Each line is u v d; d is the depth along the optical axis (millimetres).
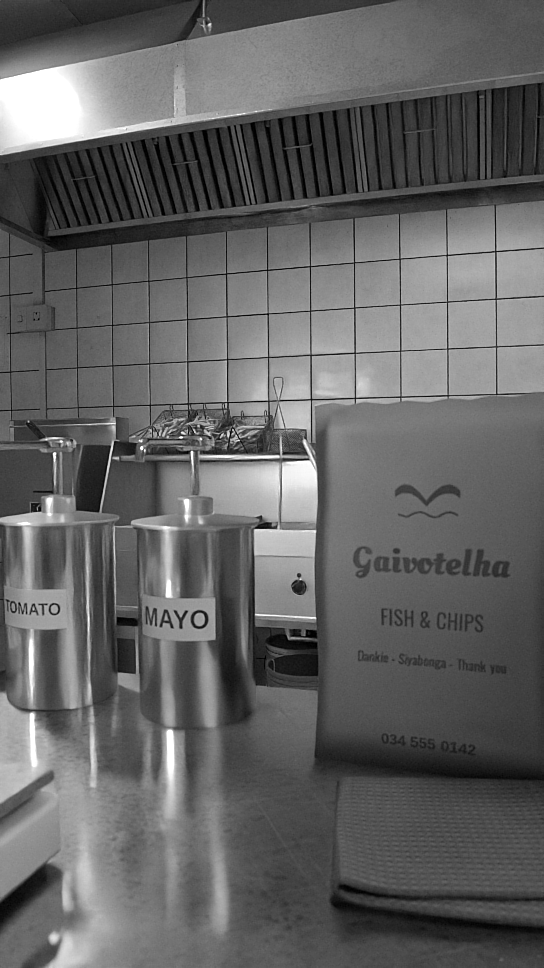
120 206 3169
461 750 539
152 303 3350
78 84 2257
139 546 670
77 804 503
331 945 351
